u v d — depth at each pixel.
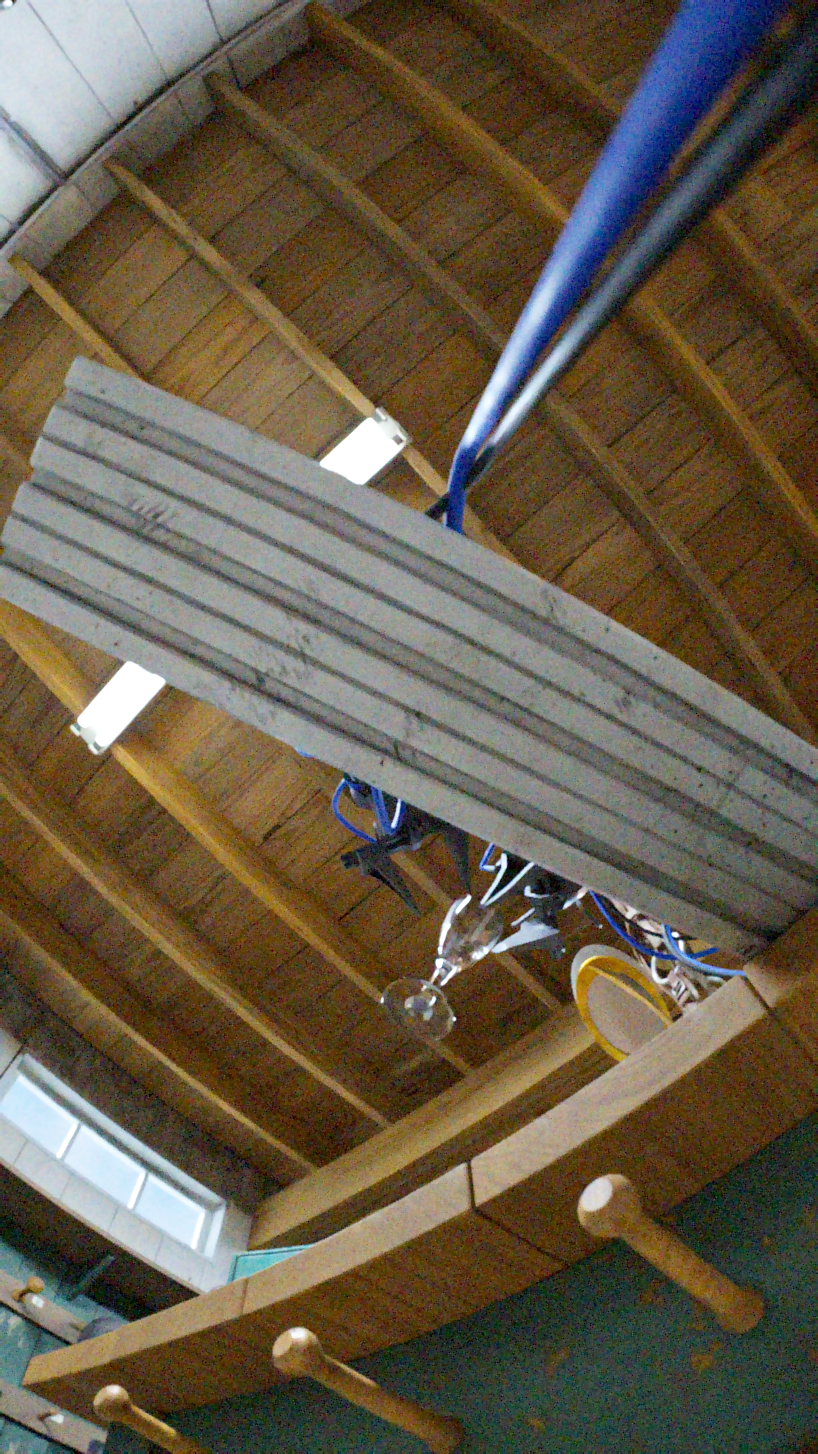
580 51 1.484
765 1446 0.138
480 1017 2.349
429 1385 0.250
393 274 1.710
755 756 0.238
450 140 1.539
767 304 1.636
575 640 0.226
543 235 1.654
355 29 1.328
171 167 1.590
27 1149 1.814
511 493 1.886
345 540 0.212
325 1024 2.350
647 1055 0.258
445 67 1.511
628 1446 0.169
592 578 1.952
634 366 1.784
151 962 2.280
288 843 2.160
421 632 0.220
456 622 0.219
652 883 0.250
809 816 0.239
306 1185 2.287
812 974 0.224
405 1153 2.073
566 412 1.656
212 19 1.166
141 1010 2.249
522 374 0.138
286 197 1.636
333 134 1.578
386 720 0.228
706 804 0.237
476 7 1.333
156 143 1.511
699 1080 0.235
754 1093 0.239
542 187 1.484
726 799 0.237
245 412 1.812
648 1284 0.230
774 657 2.017
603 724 0.229
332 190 1.524
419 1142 2.073
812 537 1.764
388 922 2.238
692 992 0.811
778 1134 0.247
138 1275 1.612
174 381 1.781
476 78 1.523
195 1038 2.370
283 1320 0.279
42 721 2.044
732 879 0.246
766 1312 0.184
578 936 2.265
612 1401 0.191
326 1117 2.478
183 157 1.582
